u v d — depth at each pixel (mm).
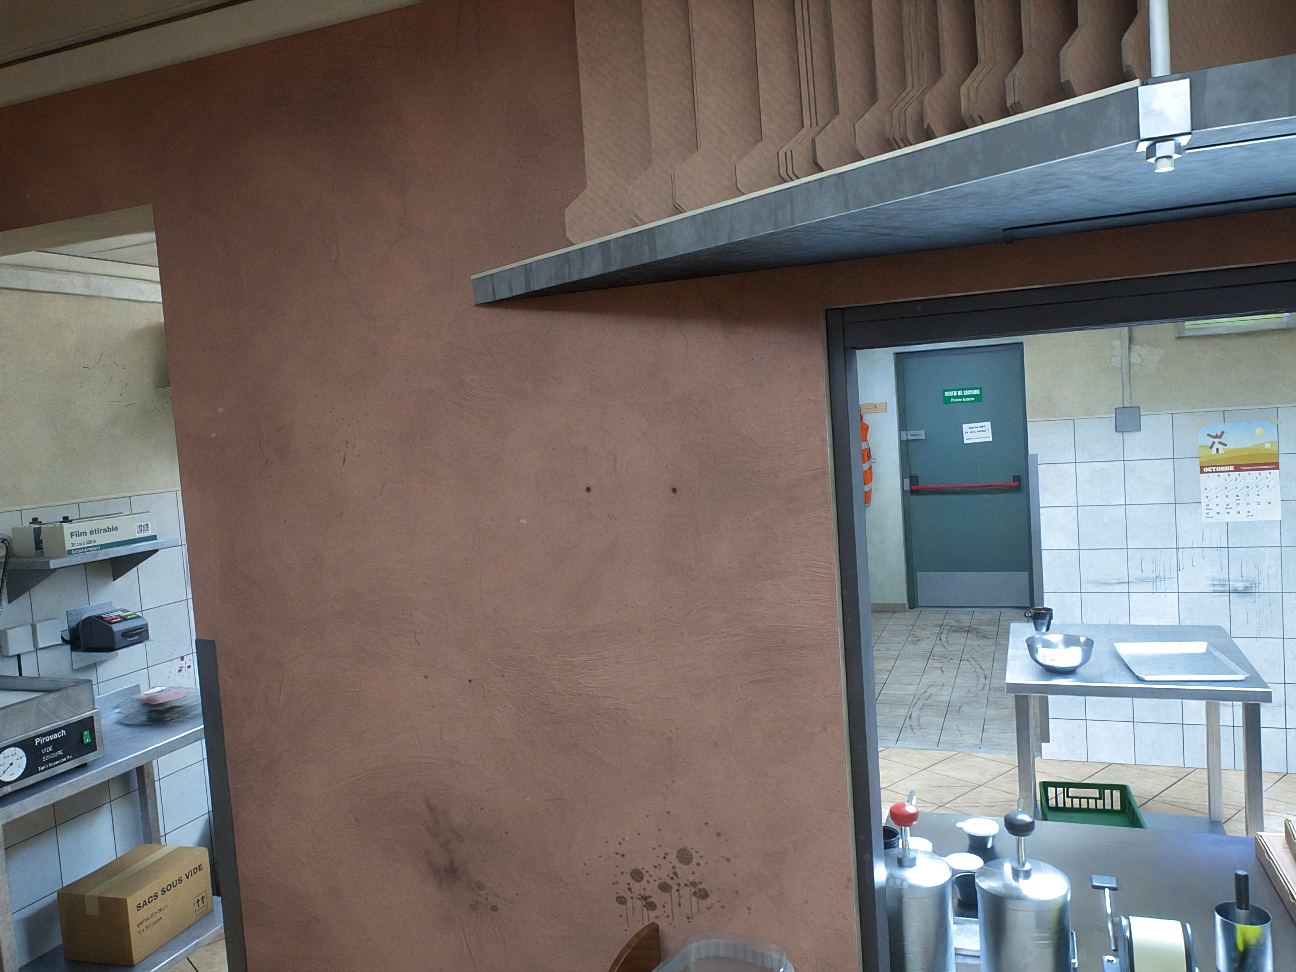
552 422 1368
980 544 8024
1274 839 1767
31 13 1444
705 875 1345
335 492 1508
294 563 1548
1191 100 675
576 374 1349
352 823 1552
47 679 2813
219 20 1474
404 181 1418
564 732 1403
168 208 1576
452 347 1414
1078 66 740
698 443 1296
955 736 5135
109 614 3245
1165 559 4478
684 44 1110
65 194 1651
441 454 1436
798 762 1285
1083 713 4657
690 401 1294
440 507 1444
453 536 1441
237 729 1619
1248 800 2846
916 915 1430
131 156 1594
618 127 1202
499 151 1361
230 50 1507
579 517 1366
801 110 982
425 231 1413
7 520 3038
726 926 1341
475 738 1457
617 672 1366
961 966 1514
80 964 2973
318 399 1505
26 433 3109
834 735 1265
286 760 1588
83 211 1640
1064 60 733
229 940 1663
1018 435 7851
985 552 8016
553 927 1438
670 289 1291
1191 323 4348
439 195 1400
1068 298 1151
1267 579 4341
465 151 1380
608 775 1385
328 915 1585
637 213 1126
